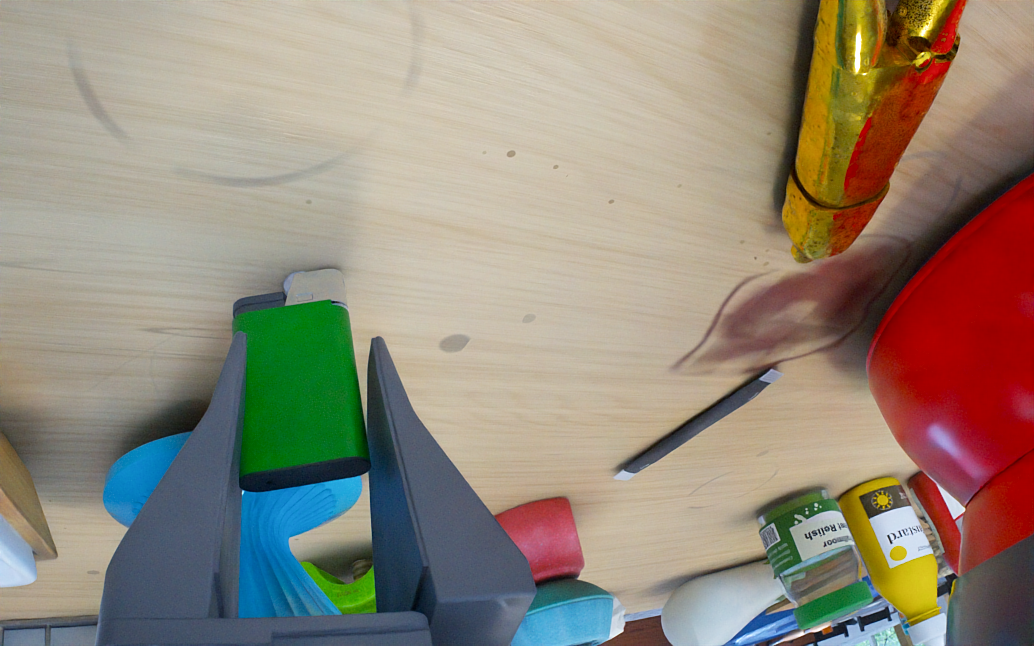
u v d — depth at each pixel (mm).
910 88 163
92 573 357
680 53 170
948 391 258
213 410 153
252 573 235
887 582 538
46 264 174
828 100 170
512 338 258
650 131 190
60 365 209
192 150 159
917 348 271
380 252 204
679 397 334
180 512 130
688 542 582
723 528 574
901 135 177
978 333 241
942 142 221
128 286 189
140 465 236
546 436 334
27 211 159
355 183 181
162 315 203
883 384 304
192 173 164
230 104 152
